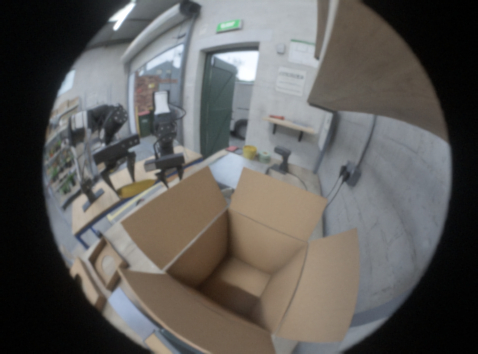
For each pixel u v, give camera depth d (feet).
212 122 7.099
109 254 0.628
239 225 0.814
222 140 8.956
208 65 4.827
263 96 4.116
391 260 0.292
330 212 1.889
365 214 0.918
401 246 0.264
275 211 0.683
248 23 2.644
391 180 0.633
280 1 1.481
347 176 1.375
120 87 6.893
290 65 3.191
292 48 2.799
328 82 0.519
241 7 2.115
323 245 0.504
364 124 1.309
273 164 3.041
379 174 0.850
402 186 0.465
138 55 4.840
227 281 0.913
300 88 3.463
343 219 1.362
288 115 4.095
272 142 4.797
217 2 1.968
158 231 0.412
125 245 0.868
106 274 0.388
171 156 1.032
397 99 0.180
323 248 0.488
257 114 4.525
